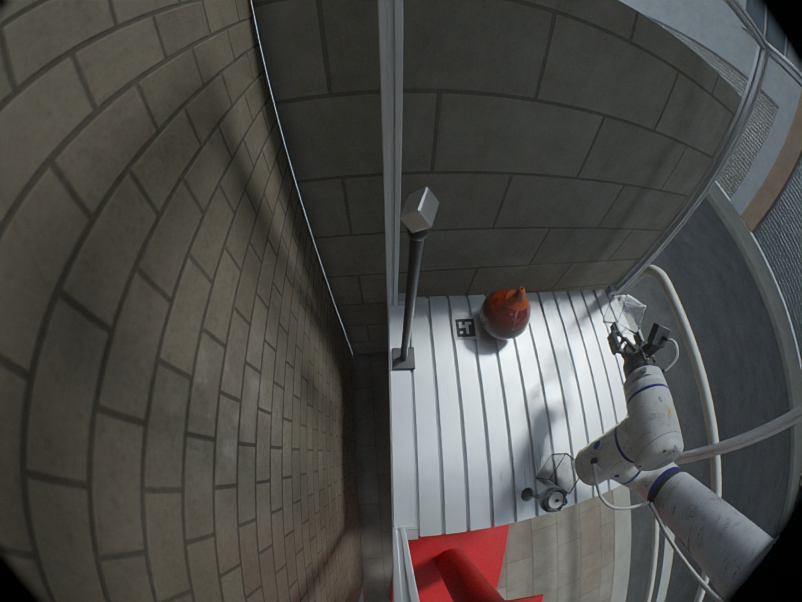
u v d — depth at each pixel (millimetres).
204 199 252
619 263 956
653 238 819
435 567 914
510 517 511
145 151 158
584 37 318
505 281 1011
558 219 741
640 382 388
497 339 778
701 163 491
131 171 146
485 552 936
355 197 656
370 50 380
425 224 302
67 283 95
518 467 582
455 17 329
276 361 433
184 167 214
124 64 110
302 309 619
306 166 572
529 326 803
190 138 217
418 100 463
